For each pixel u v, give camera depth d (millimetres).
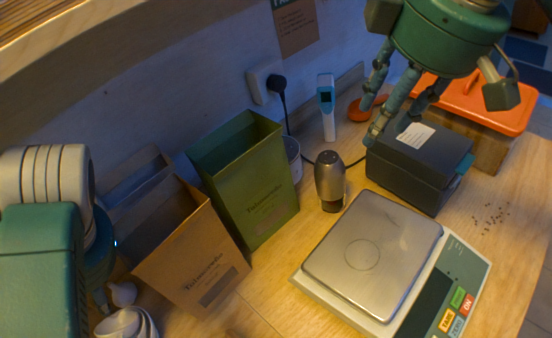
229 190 445
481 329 376
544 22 2532
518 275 413
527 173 548
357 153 705
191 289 427
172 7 432
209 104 583
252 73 590
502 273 425
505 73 2322
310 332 443
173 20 445
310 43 708
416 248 415
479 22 164
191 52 499
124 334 393
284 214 586
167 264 368
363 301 379
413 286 396
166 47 461
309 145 761
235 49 565
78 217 186
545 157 563
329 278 415
